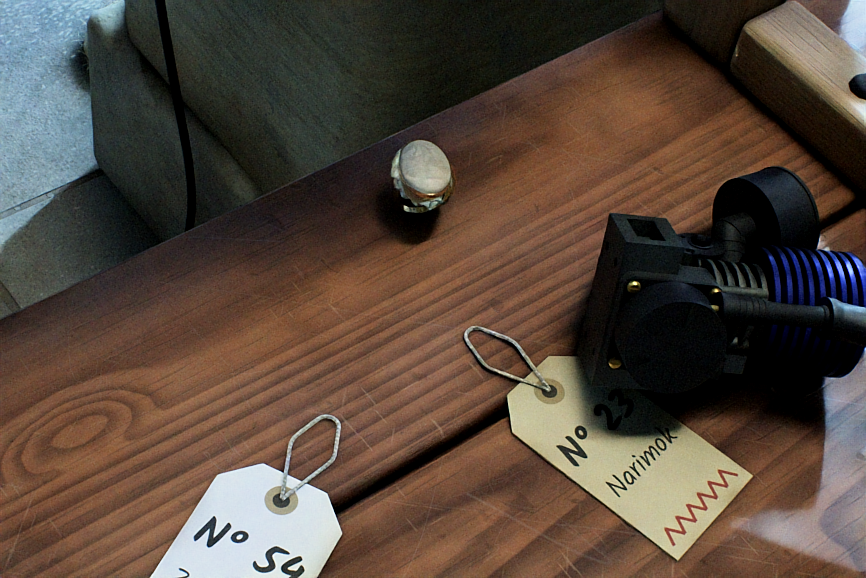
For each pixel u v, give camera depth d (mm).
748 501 547
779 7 661
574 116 651
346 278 587
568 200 623
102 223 1266
